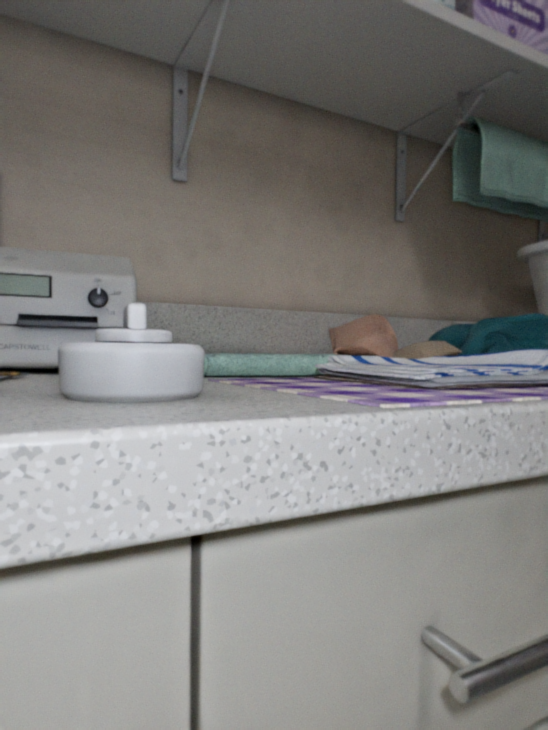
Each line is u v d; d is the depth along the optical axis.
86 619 0.181
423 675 0.264
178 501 0.160
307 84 0.842
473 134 0.880
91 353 0.220
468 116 0.874
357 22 0.683
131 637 0.189
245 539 0.211
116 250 0.761
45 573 0.174
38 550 0.140
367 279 0.993
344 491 0.191
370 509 0.243
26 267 0.480
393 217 1.020
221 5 0.648
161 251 0.794
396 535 0.251
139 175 0.773
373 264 0.999
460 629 0.276
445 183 1.087
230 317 0.831
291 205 0.904
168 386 0.229
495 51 0.744
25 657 0.172
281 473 0.178
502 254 1.183
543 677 0.314
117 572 0.186
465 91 0.858
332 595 0.233
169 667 0.196
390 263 1.020
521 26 0.782
